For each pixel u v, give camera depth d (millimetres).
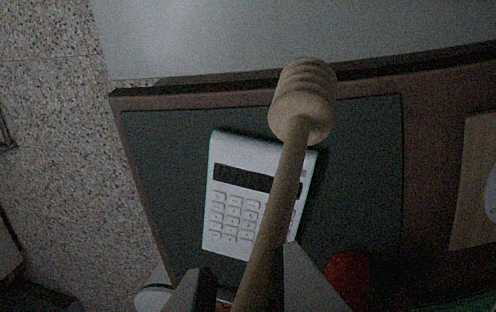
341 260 395
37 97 1631
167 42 441
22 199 1865
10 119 1737
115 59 470
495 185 320
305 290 62
